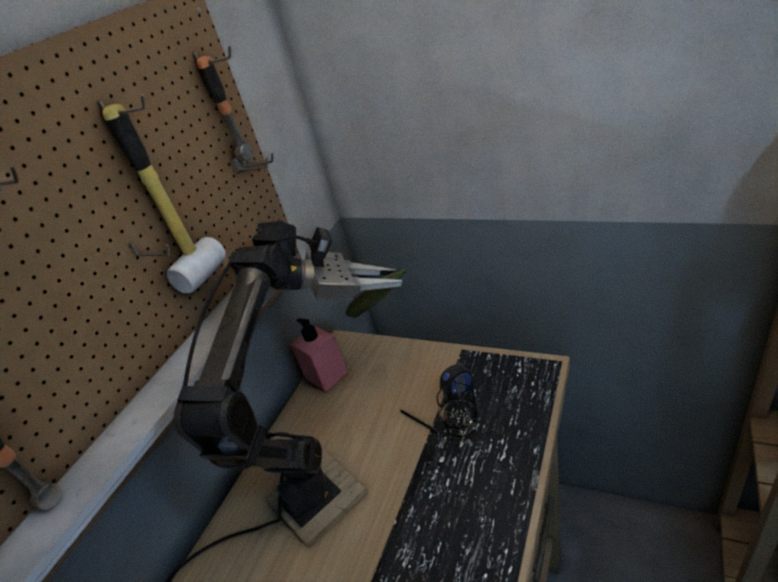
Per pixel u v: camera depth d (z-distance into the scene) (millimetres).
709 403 1438
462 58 1106
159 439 940
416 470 1065
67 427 781
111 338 839
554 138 1141
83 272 788
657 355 1401
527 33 1031
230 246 1072
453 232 1394
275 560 979
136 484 930
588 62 1023
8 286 693
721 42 924
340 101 1273
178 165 937
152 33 867
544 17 1002
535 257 1349
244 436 740
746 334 1266
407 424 1162
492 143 1200
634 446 1653
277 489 996
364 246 1540
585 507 1830
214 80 961
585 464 1797
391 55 1157
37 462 743
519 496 976
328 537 993
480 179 1268
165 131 906
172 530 1013
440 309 1587
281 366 1299
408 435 1138
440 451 1089
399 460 1094
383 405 1219
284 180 1259
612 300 1345
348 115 1289
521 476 1007
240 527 1048
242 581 960
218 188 1030
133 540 931
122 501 905
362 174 1384
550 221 1270
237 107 1062
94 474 769
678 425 1530
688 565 1618
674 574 1607
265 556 989
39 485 717
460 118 1190
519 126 1153
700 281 1224
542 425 1086
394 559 933
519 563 883
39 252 727
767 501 1119
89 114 779
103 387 832
